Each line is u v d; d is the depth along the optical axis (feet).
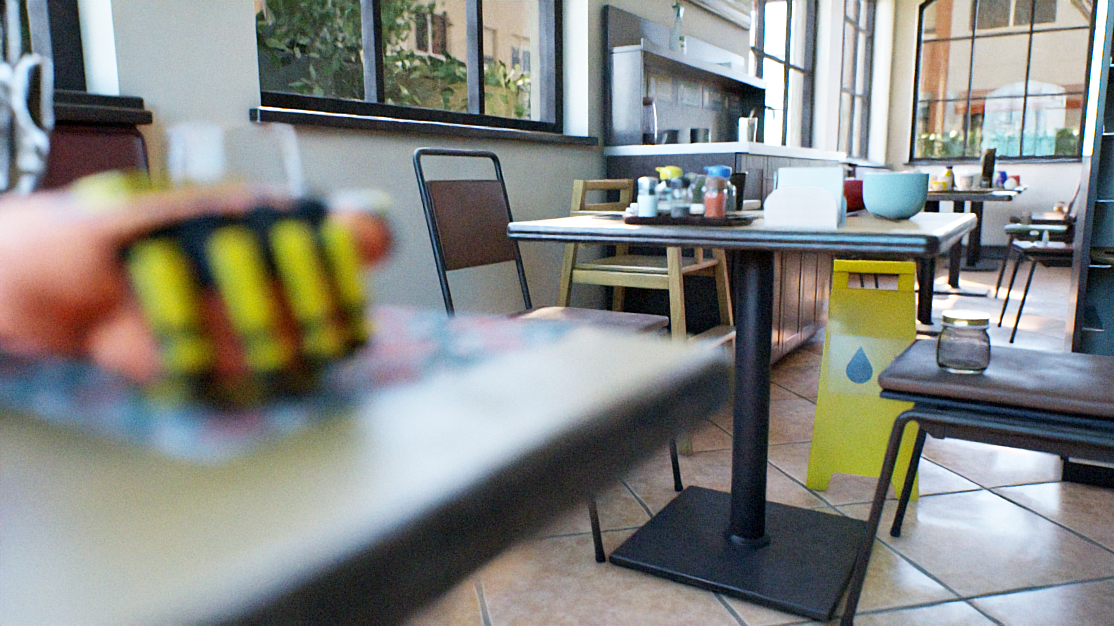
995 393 4.106
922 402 4.329
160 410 0.893
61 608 0.483
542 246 8.595
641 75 9.151
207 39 5.012
